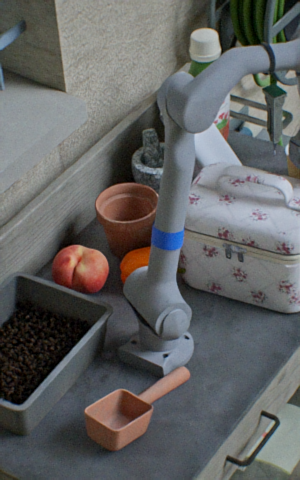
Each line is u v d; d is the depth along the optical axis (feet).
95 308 6.768
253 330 6.912
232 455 6.626
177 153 6.081
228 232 6.795
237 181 7.015
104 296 7.200
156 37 8.259
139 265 7.053
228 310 7.047
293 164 7.784
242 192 6.931
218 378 6.651
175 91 5.924
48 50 7.455
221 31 8.946
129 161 7.894
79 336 6.806
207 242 6.912
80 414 6.515
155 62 8.347
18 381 6.553
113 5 7.713
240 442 6.666
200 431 6.376
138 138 7.900
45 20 7.326
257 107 8.832
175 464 6.221
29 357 6.666
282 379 6.907
